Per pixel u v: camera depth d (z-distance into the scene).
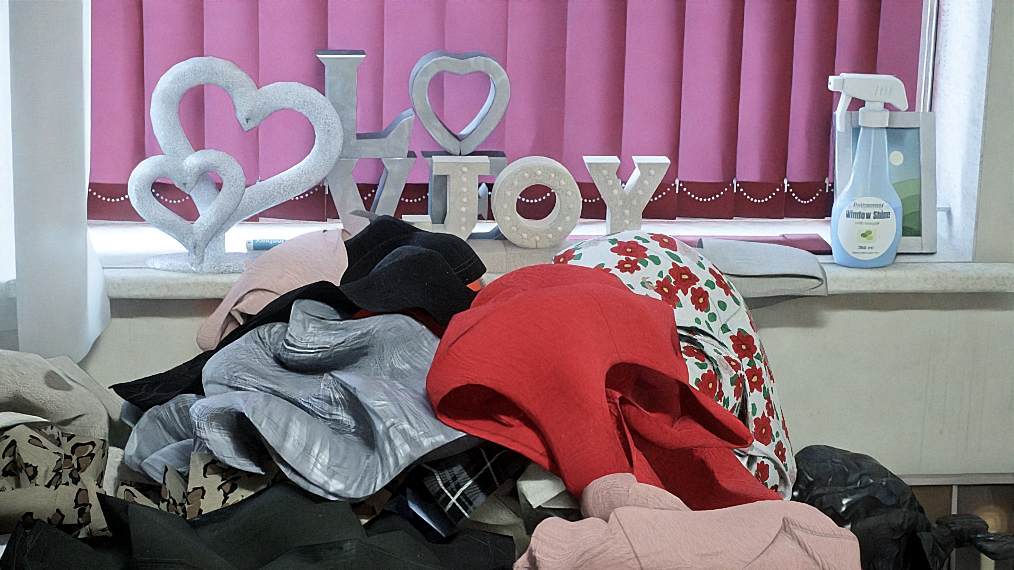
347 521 2.172
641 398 2.399
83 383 2.540
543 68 2.930
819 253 2.972
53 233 2.614
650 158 2.862
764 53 2.963
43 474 2.299
